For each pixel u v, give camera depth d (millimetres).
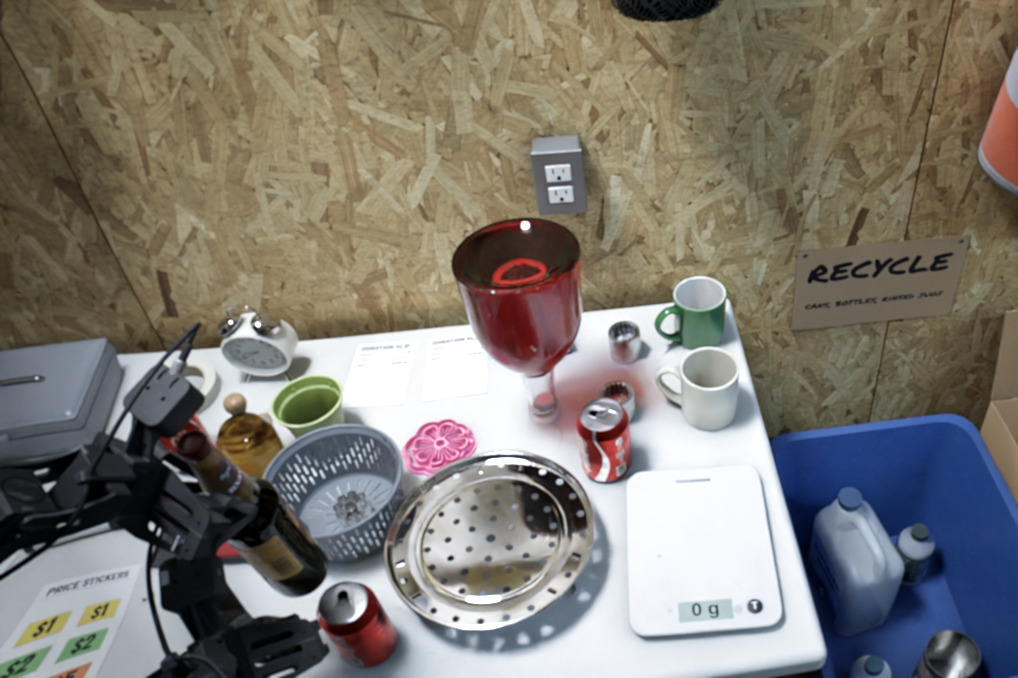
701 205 1286
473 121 1132
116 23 963
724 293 1239
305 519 1015
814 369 1576
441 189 1191
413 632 901
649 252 1328
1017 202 1390
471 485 1013
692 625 902
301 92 1065
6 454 1050
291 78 1051
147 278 1202
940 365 1629
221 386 1195
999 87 1238
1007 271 1492
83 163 1068
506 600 890
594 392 1199
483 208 1223
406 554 932
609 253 1316
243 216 1165
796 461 1613
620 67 1116
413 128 1124
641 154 1209
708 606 920
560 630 911
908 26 1149
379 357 1251
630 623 903
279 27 1008
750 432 1142
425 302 1317
